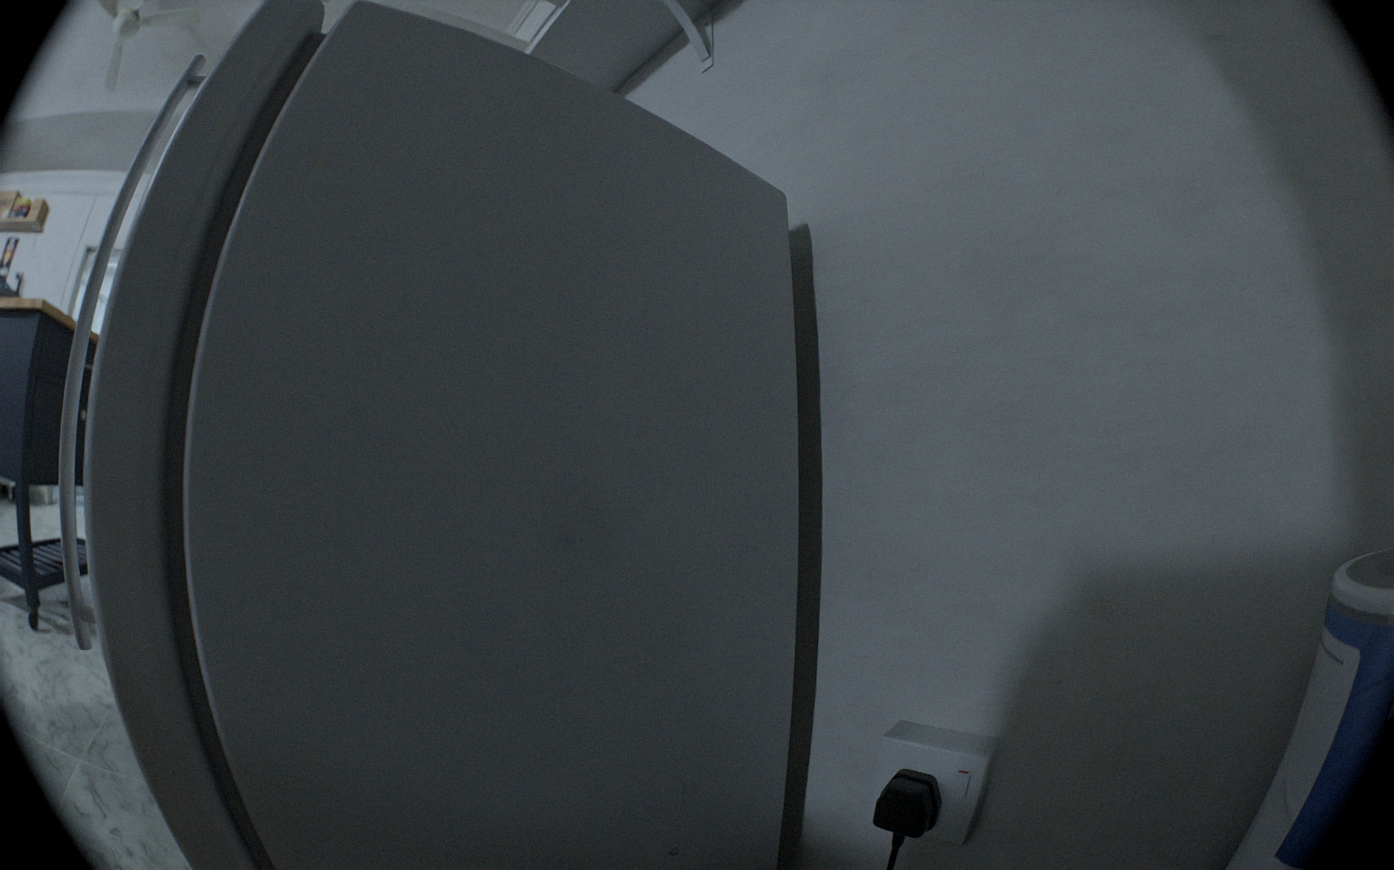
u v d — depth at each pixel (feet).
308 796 0.364
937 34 1.044
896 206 1.177
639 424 0.878
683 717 0.867
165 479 0.342
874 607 1.120
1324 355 0.301
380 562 0.540
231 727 0.316
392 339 0.584
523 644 0.670
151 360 0.315
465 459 0.650
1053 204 0.842
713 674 0.937
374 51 0.528
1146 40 0.538
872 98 1.237
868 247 1.241
